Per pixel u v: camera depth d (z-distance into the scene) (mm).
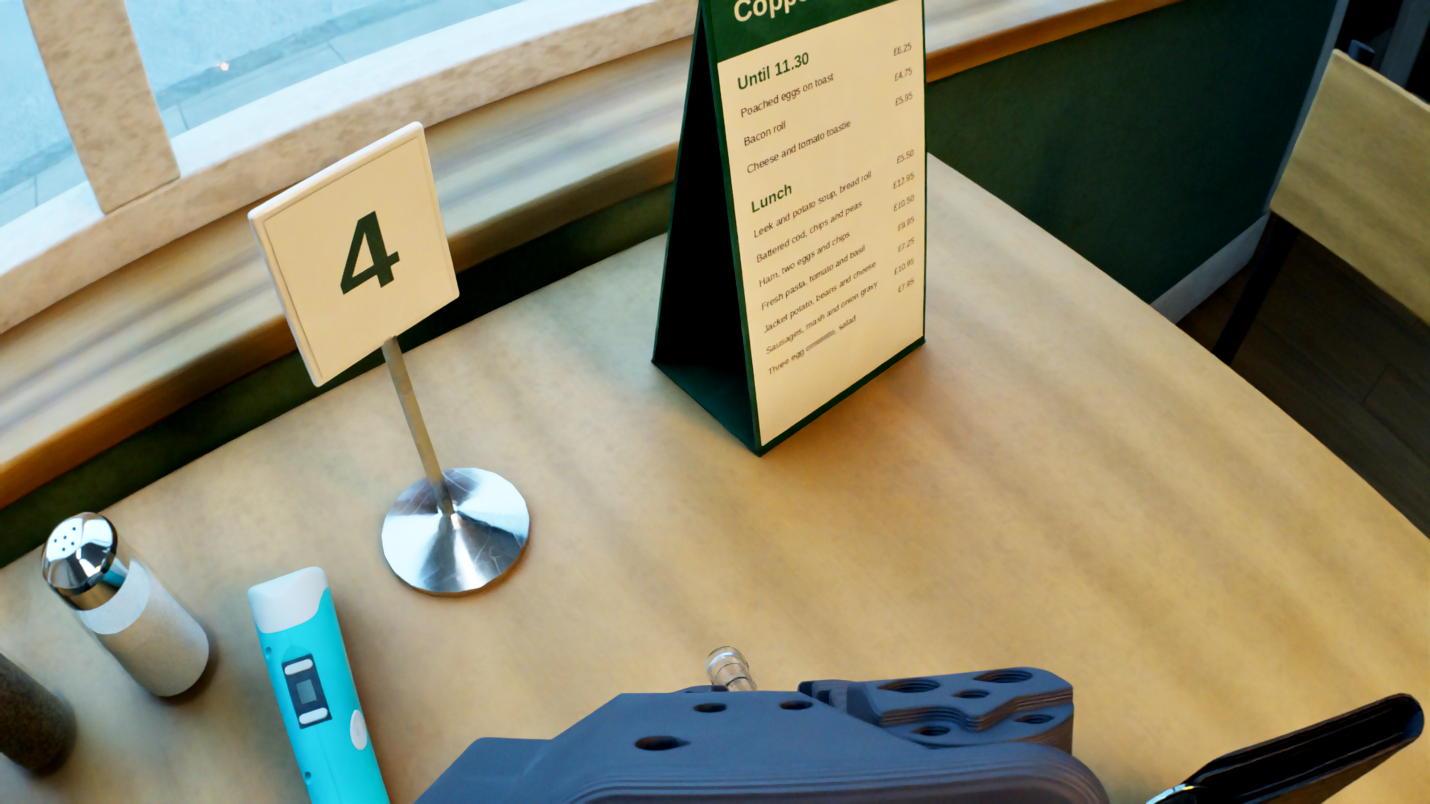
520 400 407
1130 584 341
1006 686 86
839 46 311
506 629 330
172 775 278
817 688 148
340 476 376
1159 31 860
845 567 350
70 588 242
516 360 423
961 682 89
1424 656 306
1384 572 337
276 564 345
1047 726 77
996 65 719
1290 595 333
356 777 260
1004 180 842
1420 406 1392
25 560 336
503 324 439
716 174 344
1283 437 392
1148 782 284
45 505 417
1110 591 340
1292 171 609
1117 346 433
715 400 405
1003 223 498
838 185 344
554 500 370
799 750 73
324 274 244
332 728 267
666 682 317
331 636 293
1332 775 179
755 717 82
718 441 392
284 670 276
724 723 81
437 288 281
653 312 445
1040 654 322
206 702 300
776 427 385
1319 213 602
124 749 282
